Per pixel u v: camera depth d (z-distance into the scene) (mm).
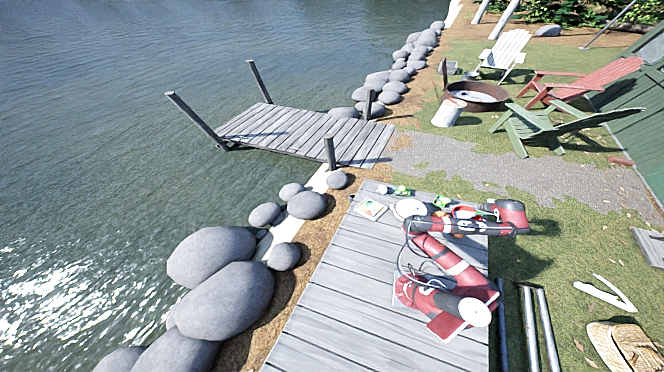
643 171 2230
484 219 1354
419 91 3711
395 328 960
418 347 912
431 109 3266
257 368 1210
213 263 1576
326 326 967
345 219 1365
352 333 948
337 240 1264
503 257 1643
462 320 577
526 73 4239
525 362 1216
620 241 1725
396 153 2534
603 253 1657
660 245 1666
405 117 3106
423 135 2786
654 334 1300
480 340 926
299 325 970
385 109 3144
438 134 2800
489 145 2622
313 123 3003
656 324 1335
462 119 3054
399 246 1233
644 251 1649
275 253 1570
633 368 1095
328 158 2204
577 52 5134
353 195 1568
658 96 2436
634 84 2791
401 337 937
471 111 3179
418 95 3606
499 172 2292
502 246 1705
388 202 1456
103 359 1308
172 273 1601
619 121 2764
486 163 2395
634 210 1932
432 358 888
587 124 2045
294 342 928
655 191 2057
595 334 1267
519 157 2461
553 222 1855
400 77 3925
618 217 1882
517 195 2067
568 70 4328
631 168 2316
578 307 1404
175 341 1184
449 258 867
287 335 945
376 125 2949
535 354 1195
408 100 3482
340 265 1159
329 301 1038
